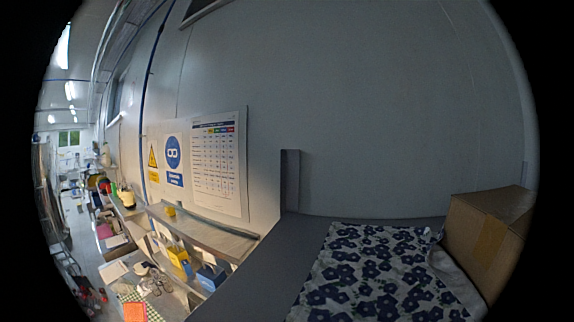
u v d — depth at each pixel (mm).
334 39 303
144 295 433
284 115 359
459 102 208
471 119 196
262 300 121
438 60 216
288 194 363
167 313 400
